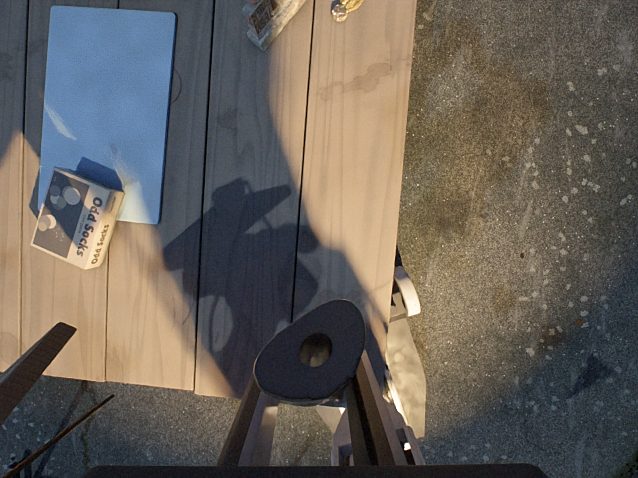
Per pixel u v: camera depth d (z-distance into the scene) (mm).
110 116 372
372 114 361
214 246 379
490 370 1108
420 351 1119
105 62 369
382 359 376
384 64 357
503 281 1089
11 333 399
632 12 1019
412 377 954
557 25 1034
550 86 1047
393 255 368
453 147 1075
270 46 363
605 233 1063
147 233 382
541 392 1104
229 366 387
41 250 391
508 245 1082
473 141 1070
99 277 389
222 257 379
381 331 374
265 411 78
